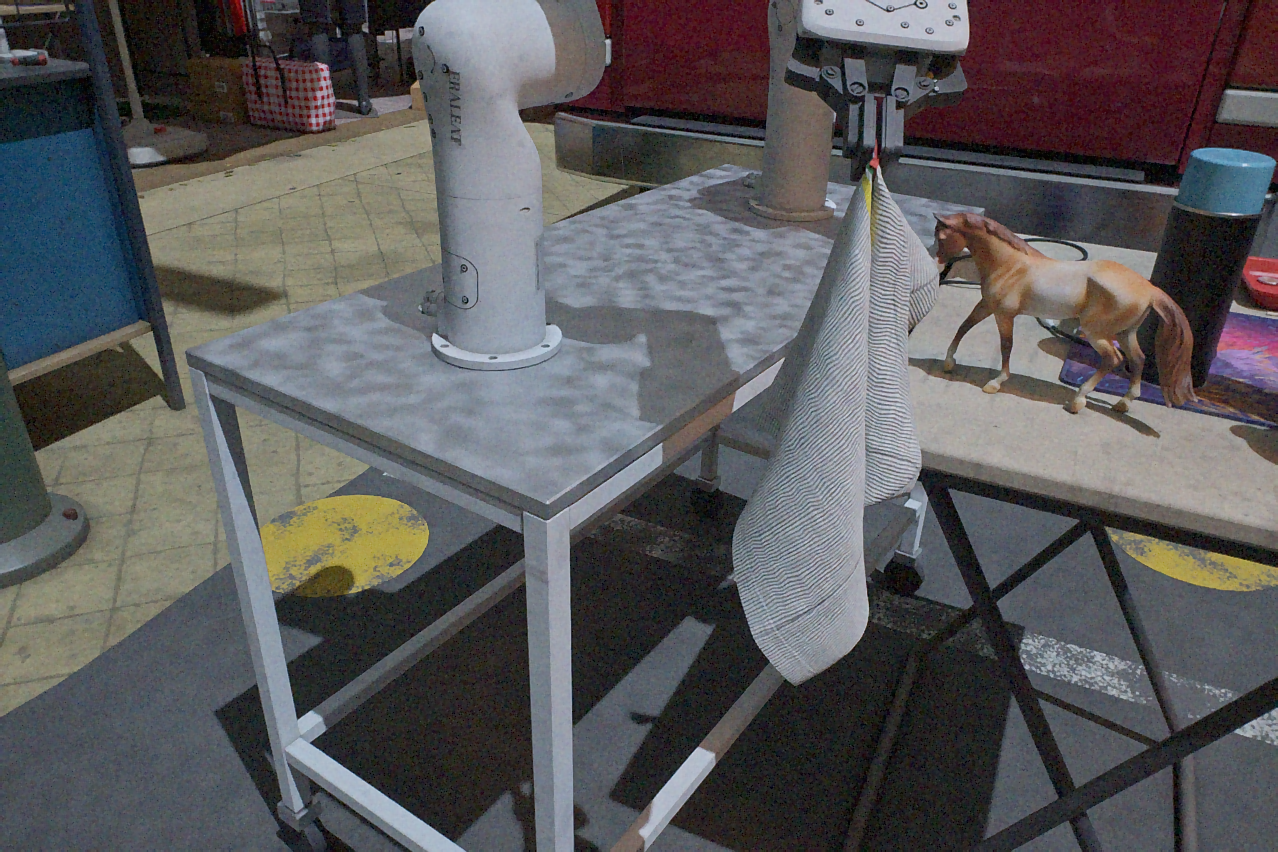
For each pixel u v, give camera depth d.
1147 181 2.025
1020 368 0.895
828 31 0.564
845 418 0.581
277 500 1.980
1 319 1.950
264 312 2.888
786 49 1.265
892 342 0.590
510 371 0.886
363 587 1.731
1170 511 0.696
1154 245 2.044
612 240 1.249
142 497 1.978
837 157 2.254
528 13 0.792
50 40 5.201
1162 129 2.018
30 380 2.442
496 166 0.814
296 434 2.228
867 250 0.560
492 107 0.786
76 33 5.310
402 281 1.092
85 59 5.382
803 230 1.310
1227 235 0.781
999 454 0.749
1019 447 0.760
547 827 0.861
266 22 5.738
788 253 1.219
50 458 2.106
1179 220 0.801
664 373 0.890
